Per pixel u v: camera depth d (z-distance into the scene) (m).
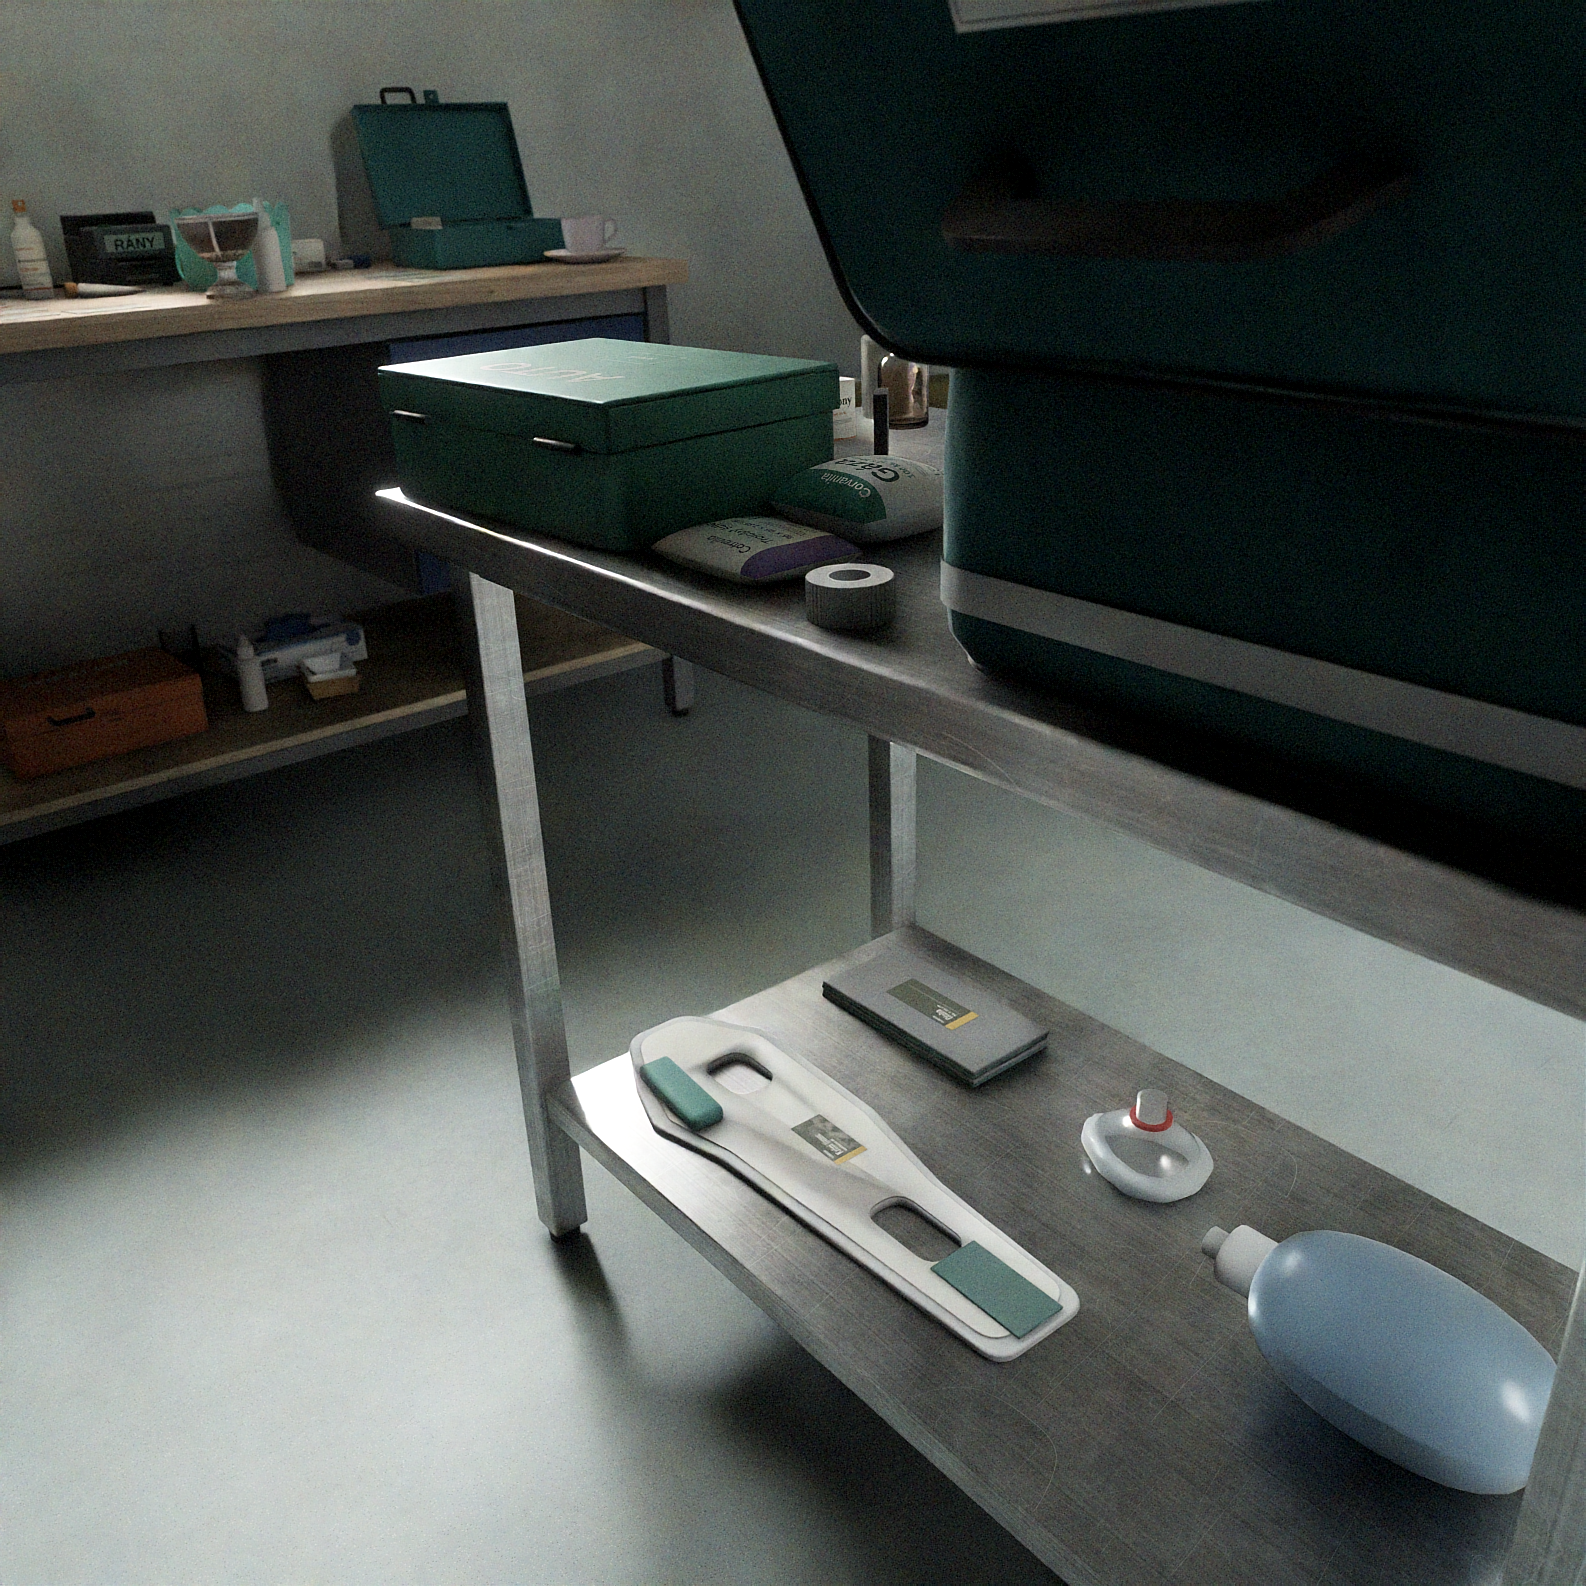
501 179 2.825
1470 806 0.545
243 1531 1.211
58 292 2.429
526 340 2.477
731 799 2.554
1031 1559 1.162
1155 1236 1.211
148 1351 1.401
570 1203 1.502
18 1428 1.318
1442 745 0.539
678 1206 1.267
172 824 2.539
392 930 2.160
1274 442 0.561
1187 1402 1.050
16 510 2.656
